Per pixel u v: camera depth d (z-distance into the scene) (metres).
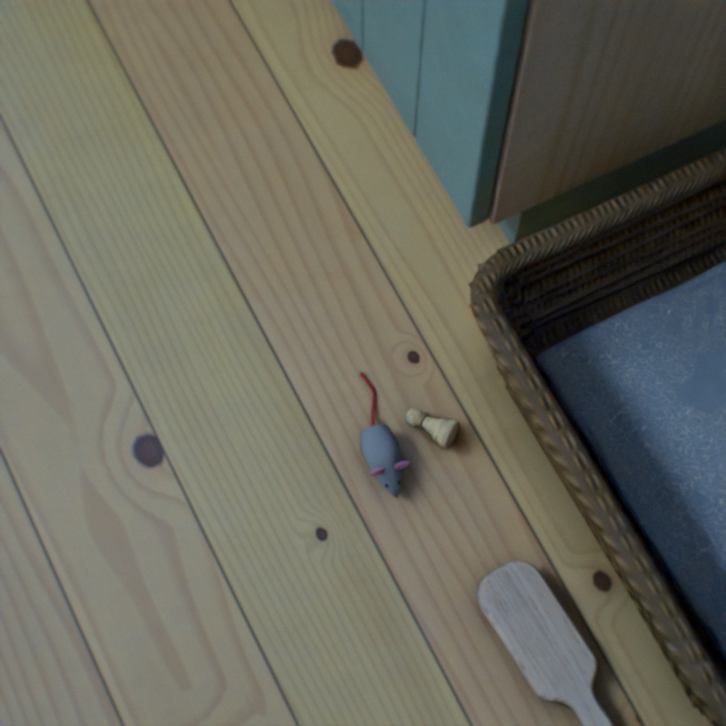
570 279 1.049
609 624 1.029
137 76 1.183
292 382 1.089
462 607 1.030
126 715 0.995
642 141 1.060
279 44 1.199
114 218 1.135
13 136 1.159
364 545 1.044
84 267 1.118
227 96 1.179
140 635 1.015
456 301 1.118
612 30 0.877
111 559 1.034
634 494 1.037
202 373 1.089
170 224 1.134
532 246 0.991
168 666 1.008
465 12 0.856
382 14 1.015
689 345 1.071
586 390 1.061
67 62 1.186
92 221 1.133
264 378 1.089
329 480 1.061
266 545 1.042
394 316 1.112
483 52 0.858
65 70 1.183
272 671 1.009
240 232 1.134
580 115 0.966
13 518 1.043
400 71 1.036
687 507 1.031
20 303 1.105
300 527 1.048
